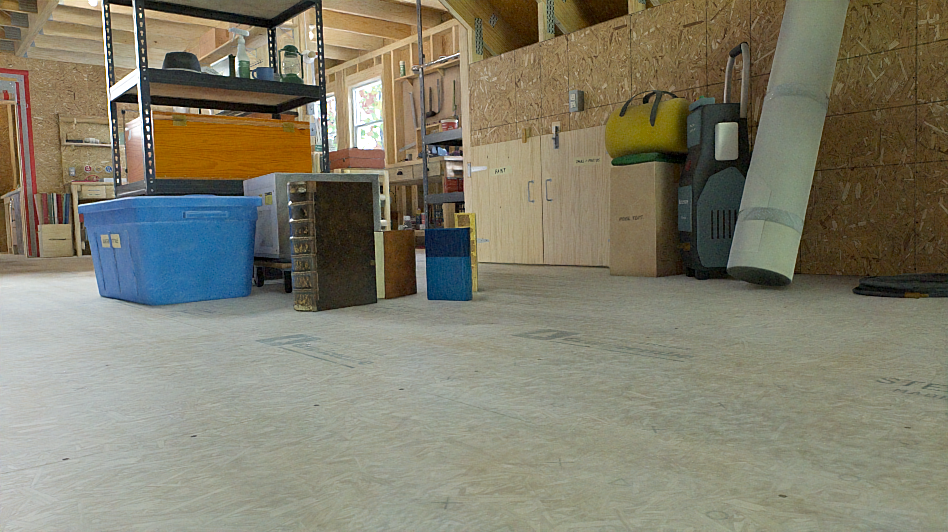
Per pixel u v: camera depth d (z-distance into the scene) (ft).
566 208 12.184
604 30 11.344
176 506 2.148
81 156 29.089
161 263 8.019
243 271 8.711
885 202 8.297
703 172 8.817
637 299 7.074
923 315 5.399
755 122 9.474
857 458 2.359
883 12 8.174
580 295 7.619
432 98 25.660
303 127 11.889
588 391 3.395
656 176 9.422
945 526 1.837
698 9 10.017
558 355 4.315
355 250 7.309
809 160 7.603
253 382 3.850
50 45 26.510
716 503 2.032
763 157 7.719
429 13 25.461
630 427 2.793
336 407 3.257
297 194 6.914
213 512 2.092
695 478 2.230
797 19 8.025
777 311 5.886
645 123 9.734
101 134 29.541
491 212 13.729
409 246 8.247
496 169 13.526
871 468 2.253
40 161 28.230
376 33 26.369
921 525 1.847
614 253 10.021
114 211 8.415
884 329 4.839
